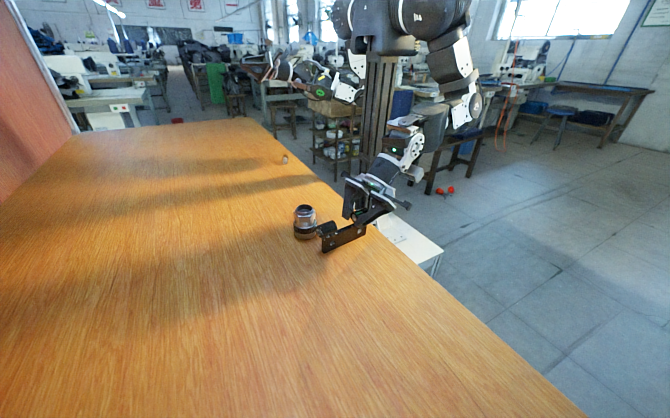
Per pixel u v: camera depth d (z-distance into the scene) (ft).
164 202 2.125
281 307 1.290
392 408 0.936
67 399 0.942
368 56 2.210
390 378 1.021
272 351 1.103
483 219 6.295
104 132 3.756
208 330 1.179
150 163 2.813
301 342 1.139
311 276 1.468
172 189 2.318
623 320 3.982
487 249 5.349
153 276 1.448
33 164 2.595
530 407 0.946
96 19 42.354
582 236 5.782
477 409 0.938
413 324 1.223
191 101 18.692
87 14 39.080
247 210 2.044
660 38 10.392
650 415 2.942
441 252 2.975
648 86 10.947
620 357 3.497
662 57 10.458
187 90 23.127
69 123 3.576
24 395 0.951
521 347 3.592
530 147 11.073
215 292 1.361
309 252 1.639
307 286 1.406
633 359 3.478
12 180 2.254
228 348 1.111
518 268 4.897
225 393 0.967
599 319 3.990
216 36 49.676
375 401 0.954
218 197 2.210
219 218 1.943
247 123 4.329
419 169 1.748
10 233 1.749
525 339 3.693
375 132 2.440
